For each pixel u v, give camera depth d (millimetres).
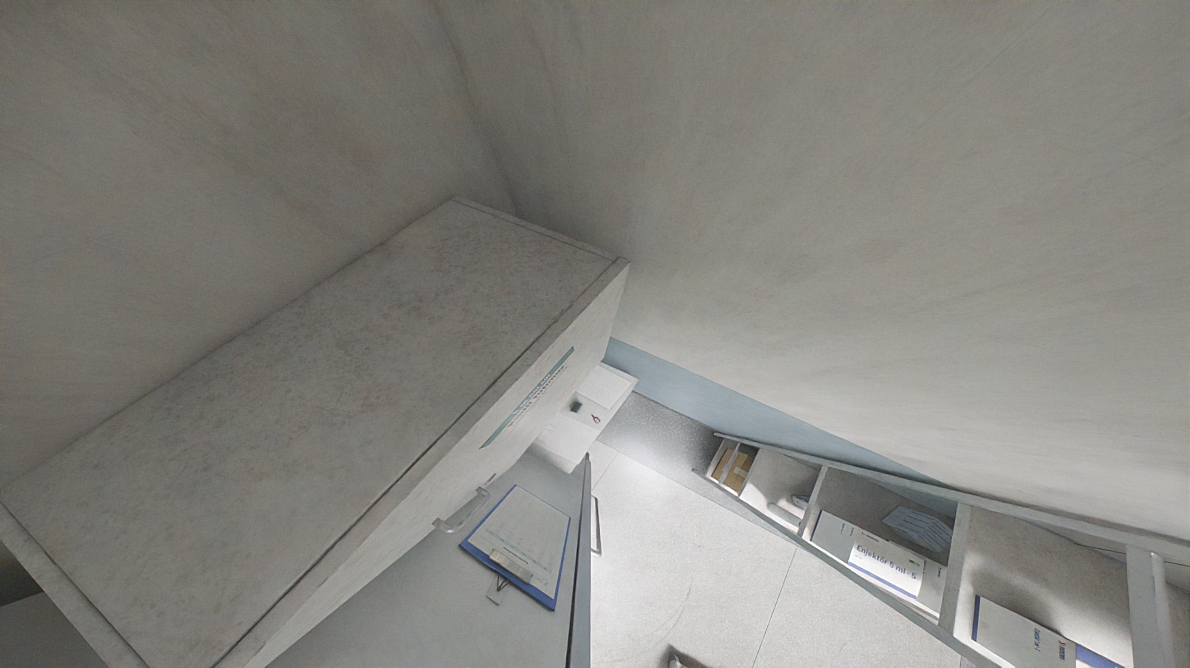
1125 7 93
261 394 201
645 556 1539
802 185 191
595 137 231
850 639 1390
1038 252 165
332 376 207
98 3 113
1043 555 560
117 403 193
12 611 176
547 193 330
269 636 144
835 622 1419
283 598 151
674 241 304
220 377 207
